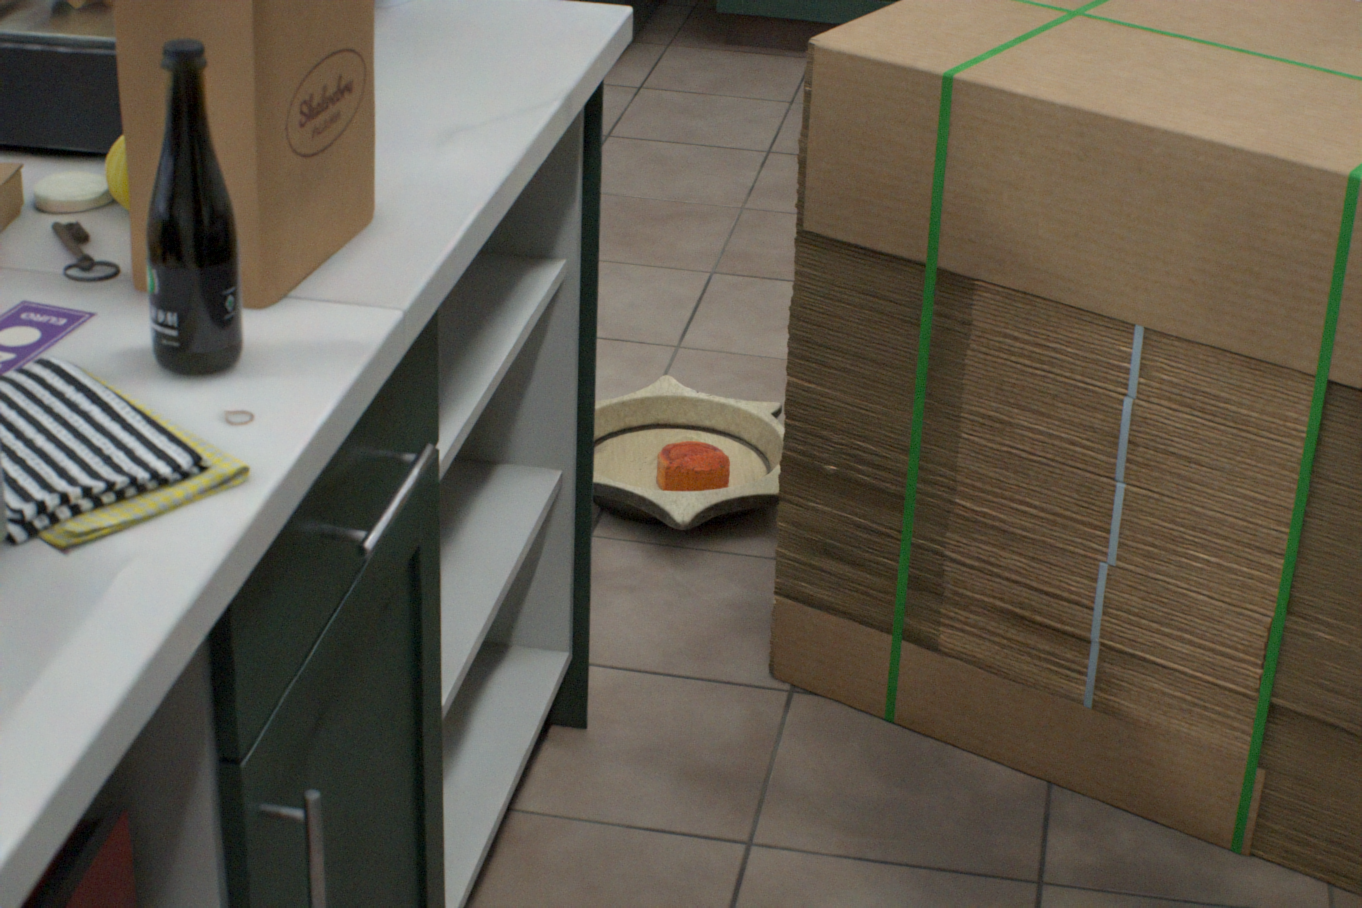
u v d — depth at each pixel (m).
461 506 2.634
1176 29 2.760
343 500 1.749
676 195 4.555
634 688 2.988
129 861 1.557
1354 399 2.429
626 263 4.241
